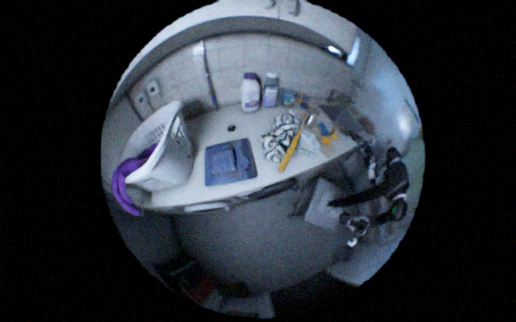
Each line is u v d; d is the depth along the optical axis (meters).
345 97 0.843
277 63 0.453
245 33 0.218
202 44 0.187
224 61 0.357
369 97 0.552
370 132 0.664
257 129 0.520
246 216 1.075
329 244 0.817
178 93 0.389
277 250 0.849
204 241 0.829
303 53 0.383
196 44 0.177
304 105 0.637
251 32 0.220
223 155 0.389
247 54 0.358
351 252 0.500
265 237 0.946
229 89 0.542
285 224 1.034
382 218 0.136
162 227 0.584
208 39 0.182
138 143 0.257
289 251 0.834
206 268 0.573
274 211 1.120
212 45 0.231
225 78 0.462
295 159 0.439
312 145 0.465
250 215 1.084
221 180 0.358
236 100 0.638
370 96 0.528
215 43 0.227
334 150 0.474
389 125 0.399
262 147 0.458
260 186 0.377
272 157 0.430
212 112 0.601
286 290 0.395
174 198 0.311
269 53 0.377
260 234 0.965
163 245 0.393
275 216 1.088
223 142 0.471
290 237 0.941
